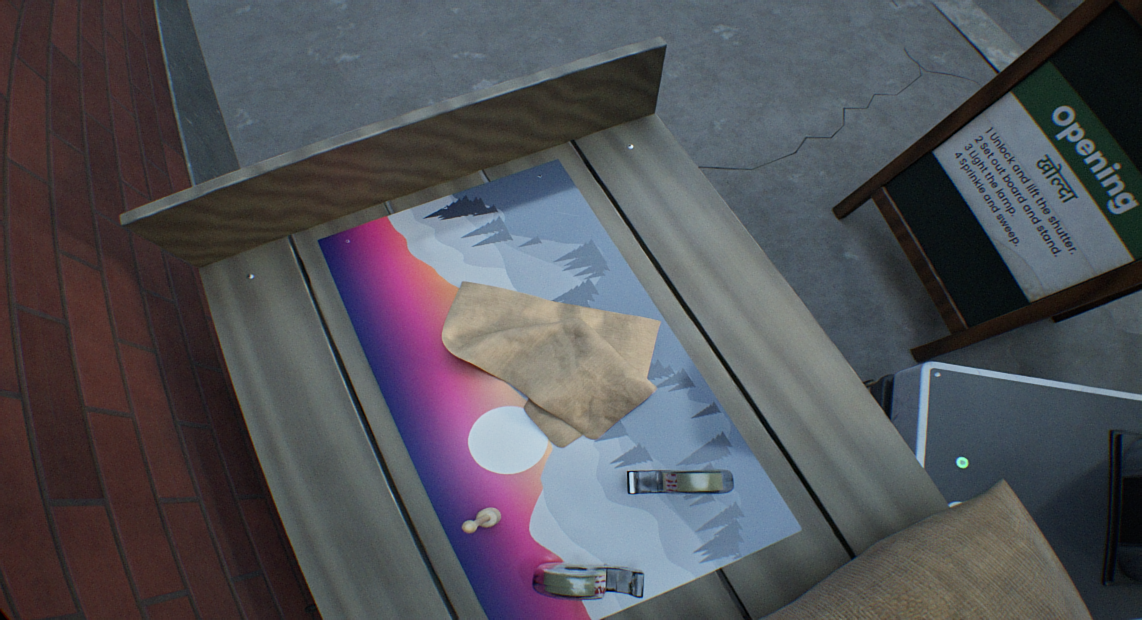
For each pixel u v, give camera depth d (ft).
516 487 1.921
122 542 1.574
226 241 2.174
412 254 2.270
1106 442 2.948
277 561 2.326
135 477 1.795
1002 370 3.954
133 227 1.869
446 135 2.120
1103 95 2.487
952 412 3.042
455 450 1.970
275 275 2.247
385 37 5.039
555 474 1.936
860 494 1.900
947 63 5.079
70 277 1.970
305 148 1.938
